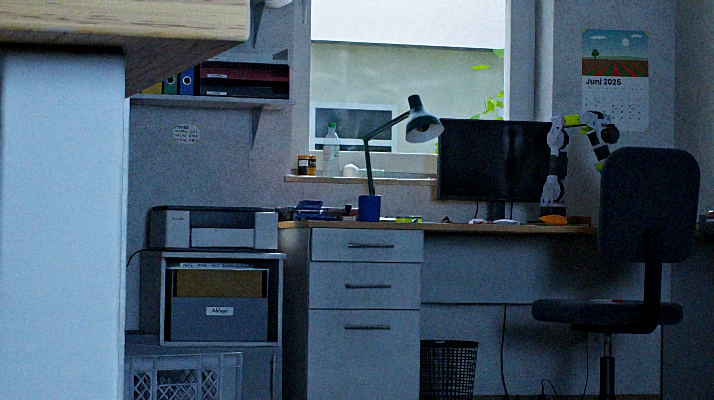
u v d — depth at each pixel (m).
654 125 7.617
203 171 7.079
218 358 4.099
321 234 6.490
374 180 7.240
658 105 7.624
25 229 0.691
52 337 0.693
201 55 0.726
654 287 6.280
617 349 7.545
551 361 7.462
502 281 7.284
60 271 0.694
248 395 6.616
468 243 7.248
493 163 7.246
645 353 7.579
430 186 7.336
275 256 6.647
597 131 6.855
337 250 6.505
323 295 6.518
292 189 7.176
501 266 7.284
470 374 6.876
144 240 7.008
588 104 7.535
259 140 7.144
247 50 7.140
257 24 7.087
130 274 6.990
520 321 7.429
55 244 0.694
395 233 6.567
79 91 0.698
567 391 7.478
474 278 7.251
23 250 0.690
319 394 6.504
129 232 6.993
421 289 7.188
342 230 6.512
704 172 7.366
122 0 0.663
